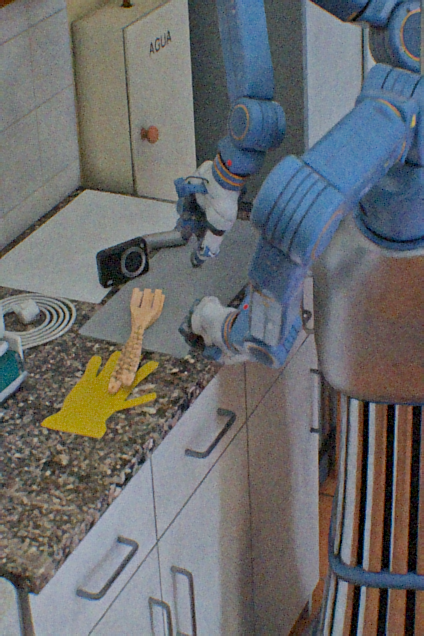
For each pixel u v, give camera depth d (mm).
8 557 1747
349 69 3242
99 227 2635
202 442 2214
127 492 1974
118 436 1986
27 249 2569
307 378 2673
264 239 1598
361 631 2243
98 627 1943
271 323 1739
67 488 1878
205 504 2263
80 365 2174
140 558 2048
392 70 1810
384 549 2201
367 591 2213
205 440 2225
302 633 2659
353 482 2153
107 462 1929
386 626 2228
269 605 2651
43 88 2630
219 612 2396
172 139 2915
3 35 2470
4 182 2547
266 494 2541
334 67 3138
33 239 2607
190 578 2152
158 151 2860
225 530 2367
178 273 2432
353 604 2243
